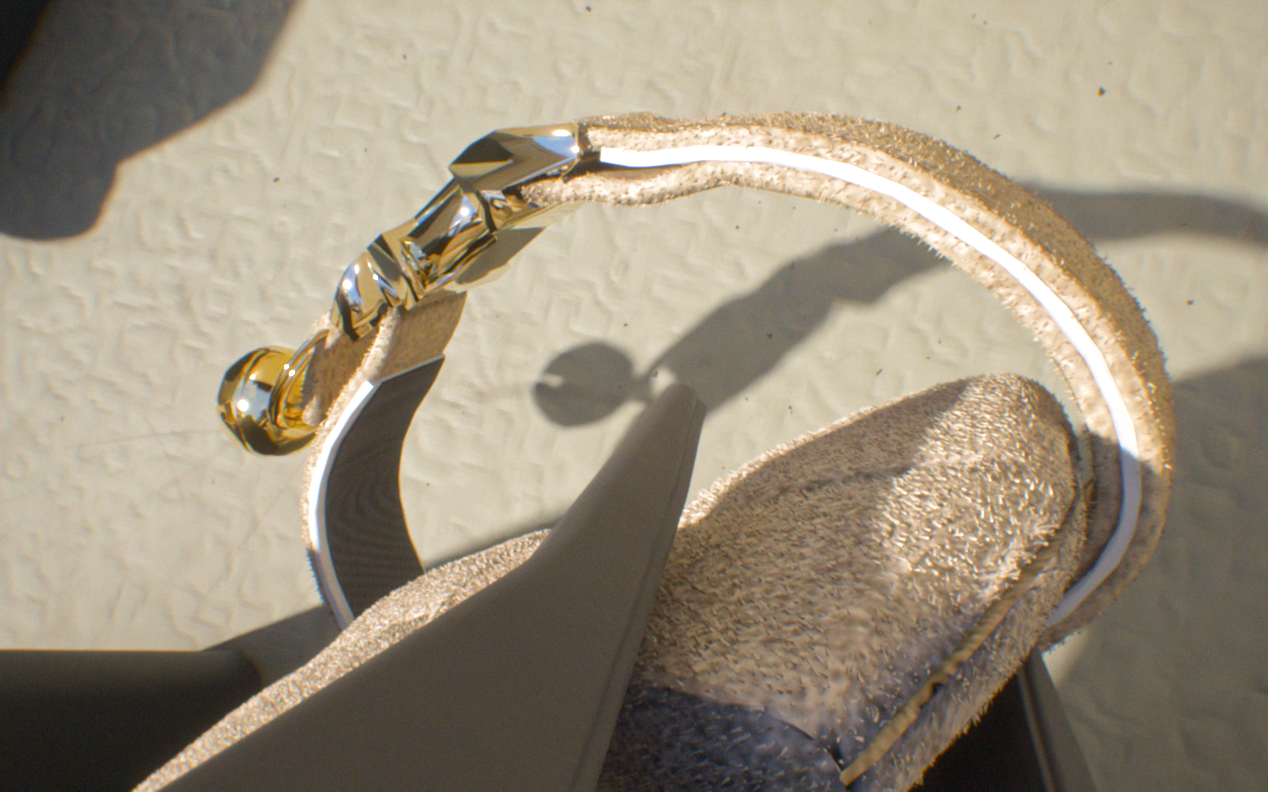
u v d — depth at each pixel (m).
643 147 0.103
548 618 0.052
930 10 0.192
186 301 0.208
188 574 0.195
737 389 0.183
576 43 0.204
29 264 0.217
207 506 0.197
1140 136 0.180
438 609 0.103
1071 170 0.180
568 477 0.185
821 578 0.067
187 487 0.199
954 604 0.065
